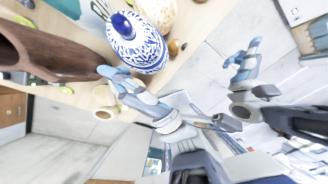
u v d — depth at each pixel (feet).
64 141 5.063
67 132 4.918
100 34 0.413
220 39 2.971
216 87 4.048
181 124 0.351
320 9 2.206
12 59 0.412
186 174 0.235
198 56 3.220
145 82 0.956
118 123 4.850
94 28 0.367
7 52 0.407
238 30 2.868
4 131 3.435
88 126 4.788
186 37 0.755
